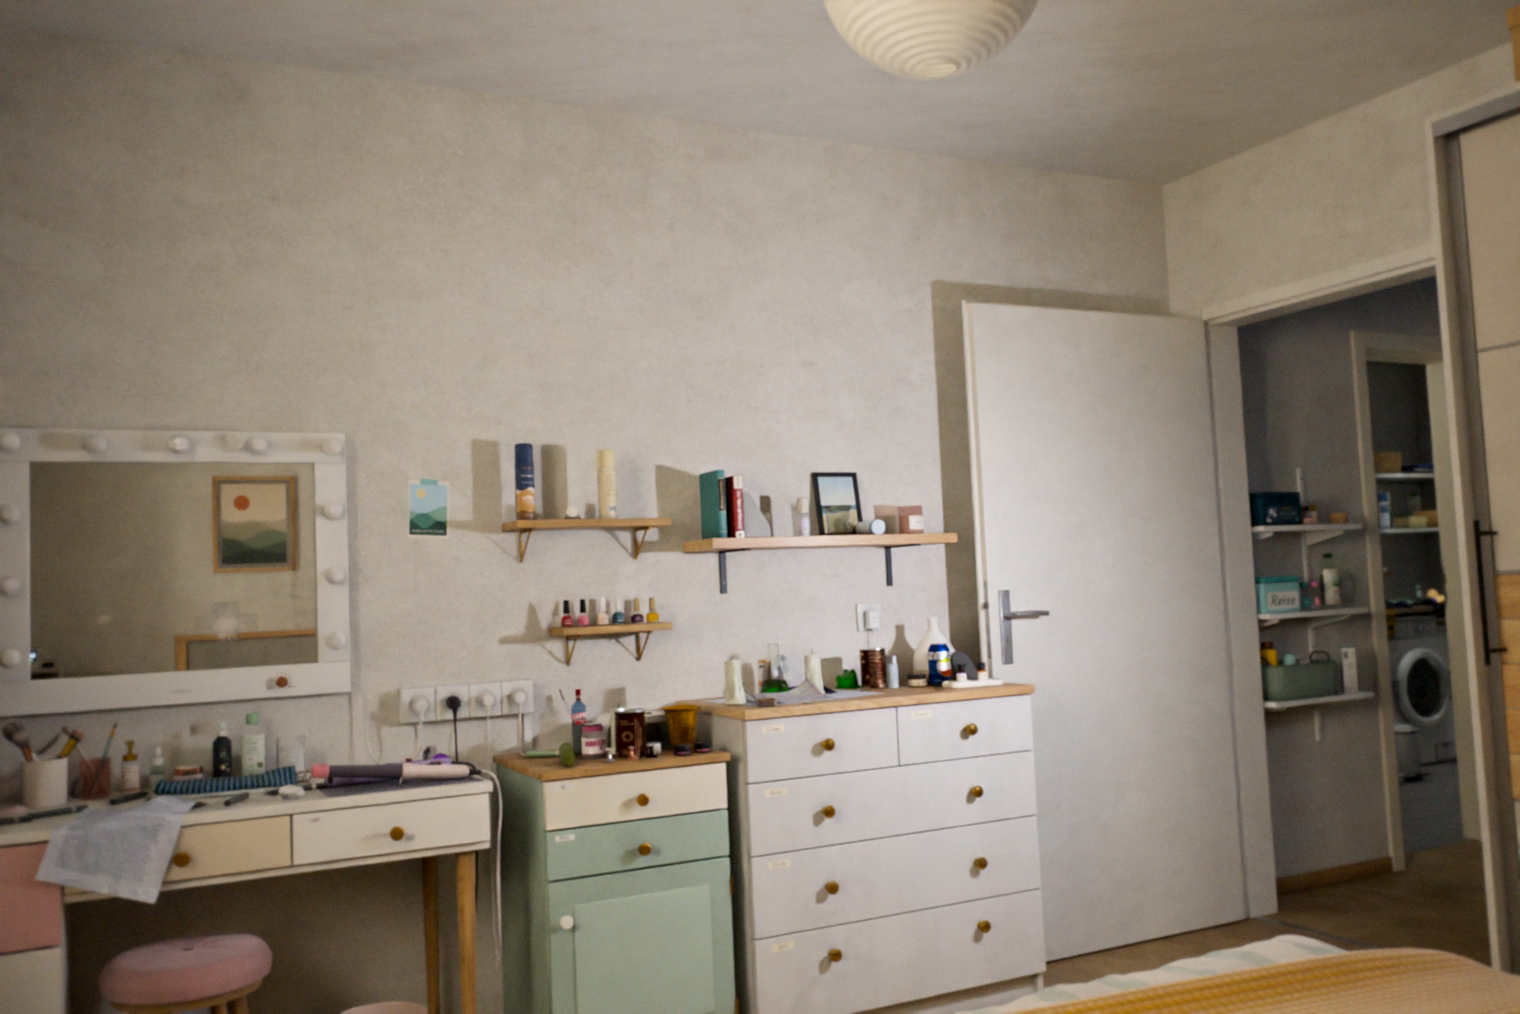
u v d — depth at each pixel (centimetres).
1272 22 324.7
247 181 318.1
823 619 381.4
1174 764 413.6
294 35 307.9
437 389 335.2
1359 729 480.7
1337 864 469.8
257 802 266.9
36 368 294.1
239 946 270.1
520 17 303.6
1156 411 422.3
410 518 329.2
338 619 315.2
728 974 311.5
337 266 326.2
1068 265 435.0
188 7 291.4
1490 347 288.5
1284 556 470.2
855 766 331.1
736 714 321.1
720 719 331.0
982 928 341.2
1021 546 393.0
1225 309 430.0
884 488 394.7
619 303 360.1
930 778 341.1
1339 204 391.6
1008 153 415.5
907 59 220.5
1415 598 826.8
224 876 259.5
